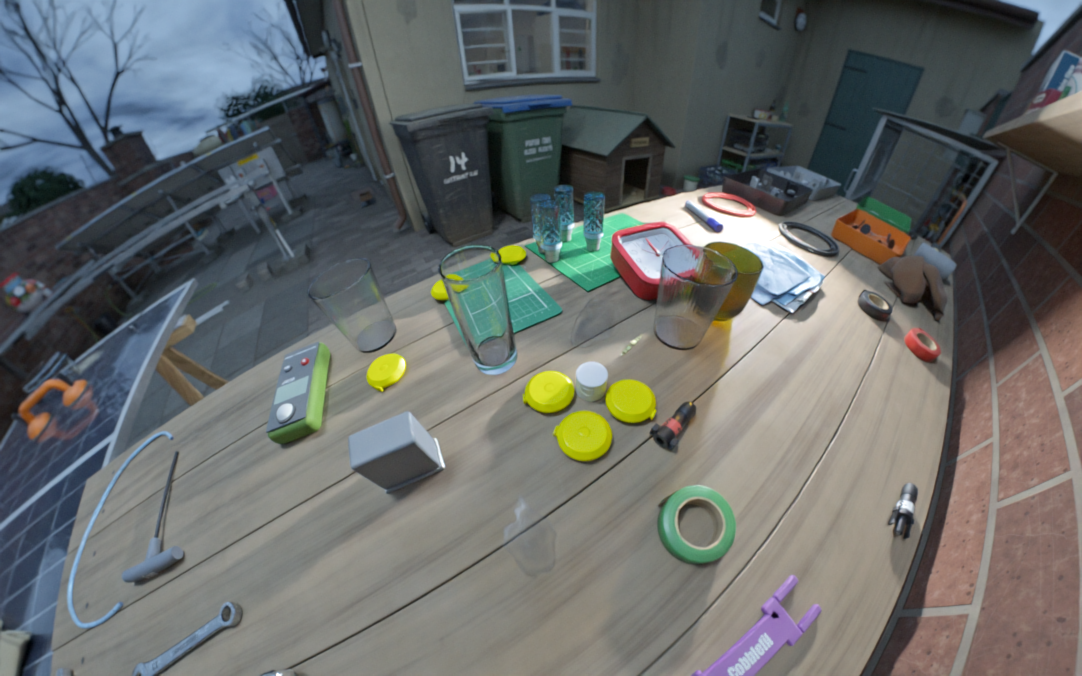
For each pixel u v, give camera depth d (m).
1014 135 0.186
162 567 0.151
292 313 1.851
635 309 0.388
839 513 0.210
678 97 2.463
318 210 3.462
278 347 1.616
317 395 0.284
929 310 0.403
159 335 0.557
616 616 0.179
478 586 0.193
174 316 0.636
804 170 0.874
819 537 0.200
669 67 2.322
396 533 0.215
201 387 1.399
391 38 1.420
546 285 0.426
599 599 0.187
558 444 0.269
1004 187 0.439
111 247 1.958
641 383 0.295
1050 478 0.103
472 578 0.196
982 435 0.213
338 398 0.303
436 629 0.171
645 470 0.251
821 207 0.711
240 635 0.141
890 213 0.698
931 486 0.209
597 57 2.346
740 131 2.870
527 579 0.197
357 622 0.167
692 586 0.189
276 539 0.199
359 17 1.210
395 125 1.682
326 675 0.138
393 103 1.748
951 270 0.446
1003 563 0.106
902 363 0.319
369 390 0.310
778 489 0.231
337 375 0.325
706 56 2.127
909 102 2.008
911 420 0.261
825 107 2.844
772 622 0.161
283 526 0.208
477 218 2.224
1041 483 0.109
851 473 0.232
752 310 0.387
